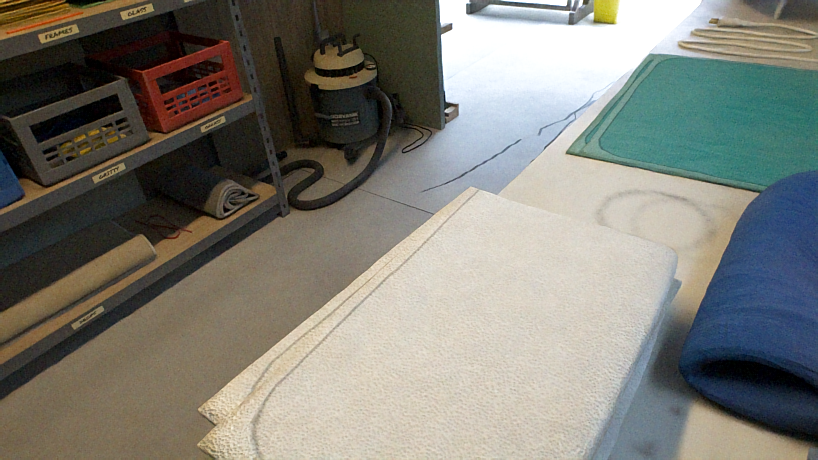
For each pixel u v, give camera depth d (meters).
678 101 0.768
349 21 2.823
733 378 0.371
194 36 1.939
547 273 0.409
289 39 2.588
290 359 0.356
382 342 0.365
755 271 0.416
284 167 2.553
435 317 0.381
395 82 2.848
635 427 0.365
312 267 1.982
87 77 1.921
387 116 2.476
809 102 0.733
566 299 0.384
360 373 0.345
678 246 0.515
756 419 0.355
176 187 2.156
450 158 2.573
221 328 1.761
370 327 0.376
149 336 1.758
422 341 0.364
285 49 2.586
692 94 0.782
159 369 1.639
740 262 0.432
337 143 2.800
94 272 1.743
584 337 0.354
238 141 2.525
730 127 0.691
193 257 2.090
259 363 0.360
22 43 1.357
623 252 0.419
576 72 3.342
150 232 2.037
